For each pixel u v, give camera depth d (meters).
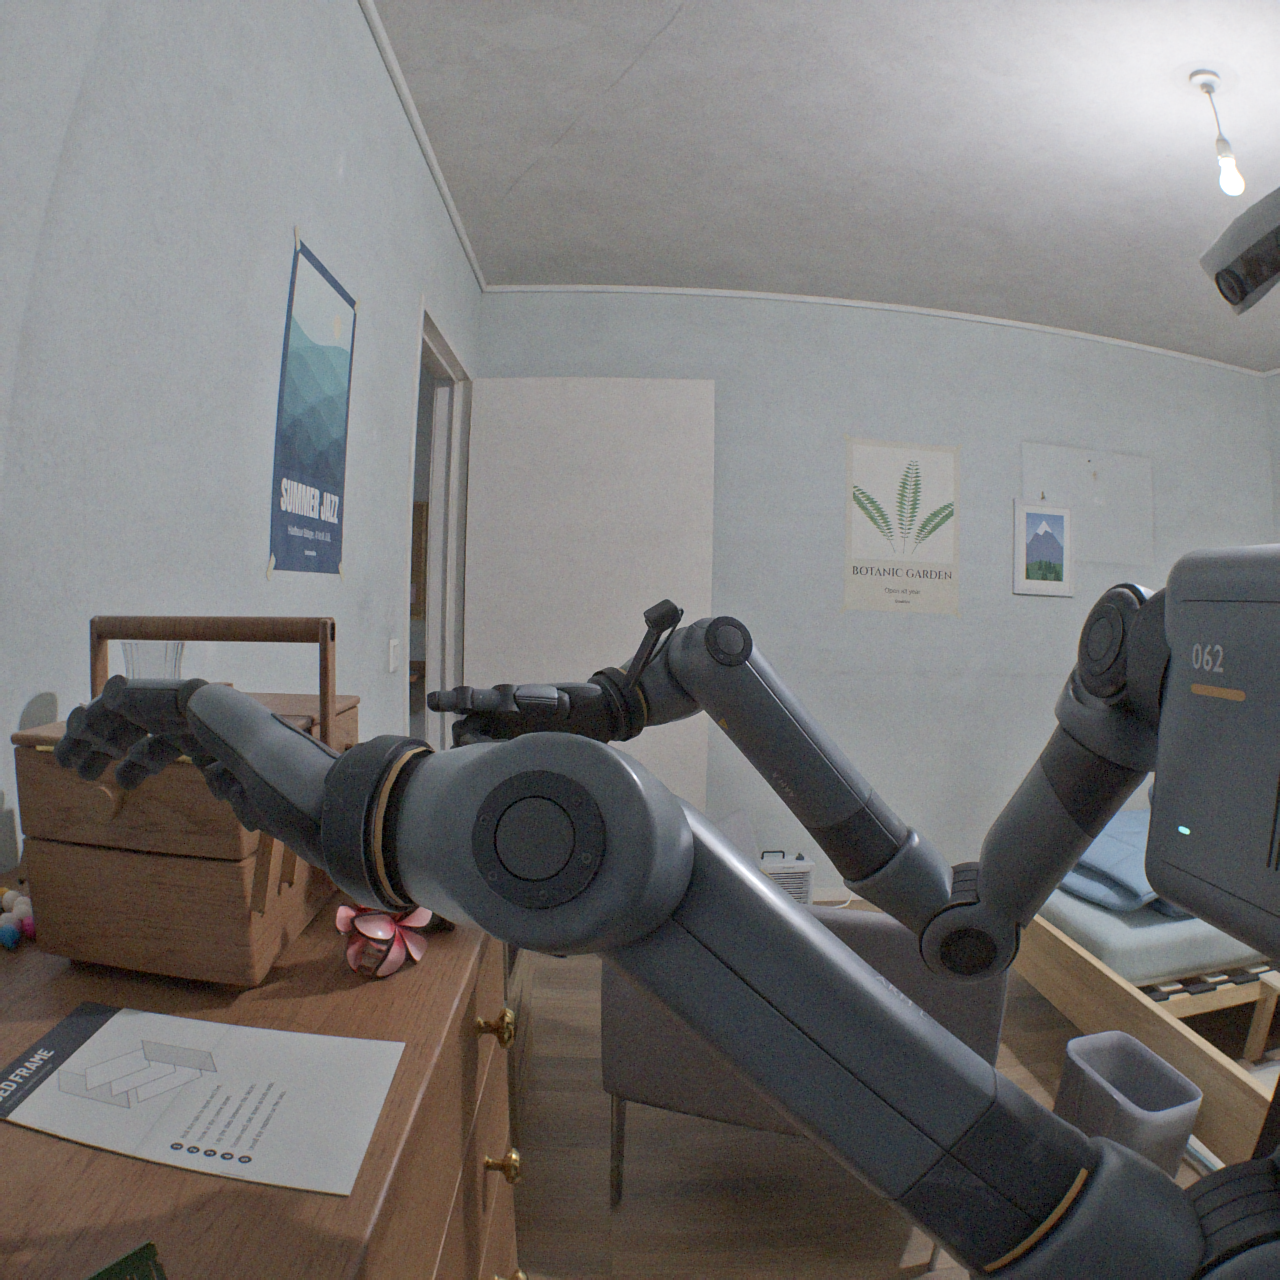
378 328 1.979
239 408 1.232
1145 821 2.454
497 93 1.933
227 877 0.482
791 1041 0.307
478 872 0.276
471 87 1.894
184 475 1.069
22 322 0.658
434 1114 0.491
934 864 0.743
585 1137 1.860
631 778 0.279
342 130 1.511
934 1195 0.276
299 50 1.202
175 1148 0.319
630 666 0.768
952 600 3.592
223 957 0.484
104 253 0.783
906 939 1.324
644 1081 1.522
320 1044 0.445
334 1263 0.266
